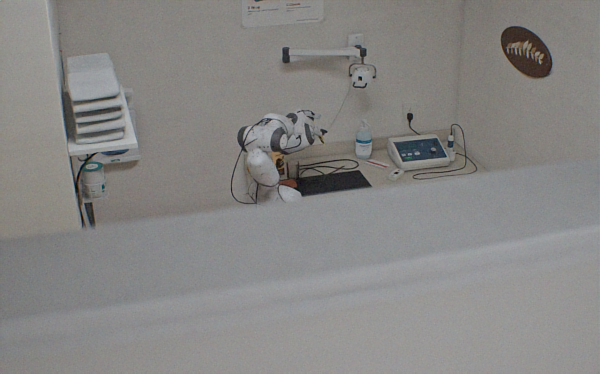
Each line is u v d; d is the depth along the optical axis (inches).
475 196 29.31
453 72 177.24
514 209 28.39
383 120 178.04
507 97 158.17
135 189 169.04
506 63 156.39
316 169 171.31
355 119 175.94
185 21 154.99
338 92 171.67
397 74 173.57
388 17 166.59
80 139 107.24
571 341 30.62
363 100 174.27
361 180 166.31
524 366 30.49
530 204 28.72
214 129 167.68
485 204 28.75
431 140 175.14
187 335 25.13
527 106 151.23
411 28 169.27
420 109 179.37
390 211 28.35
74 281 24.38
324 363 27.33
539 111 147.29
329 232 27.07
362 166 172.52
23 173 102.59
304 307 25.49
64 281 24.37
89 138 107.57
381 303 26.74
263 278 24.59
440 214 28.12
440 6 168.68
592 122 131.30
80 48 151.53
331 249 26.09
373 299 26.14
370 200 29.09
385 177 167.75
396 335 27.65
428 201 28.99
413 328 27.72
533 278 28.27
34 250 26.00
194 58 159.12
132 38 153.58
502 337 29.29
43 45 95.55
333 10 162.49
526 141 153.59
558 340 30.35
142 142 164.47
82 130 106.24
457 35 173.12
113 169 165.45
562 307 29.49
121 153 161.34
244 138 134.05
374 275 25.26
